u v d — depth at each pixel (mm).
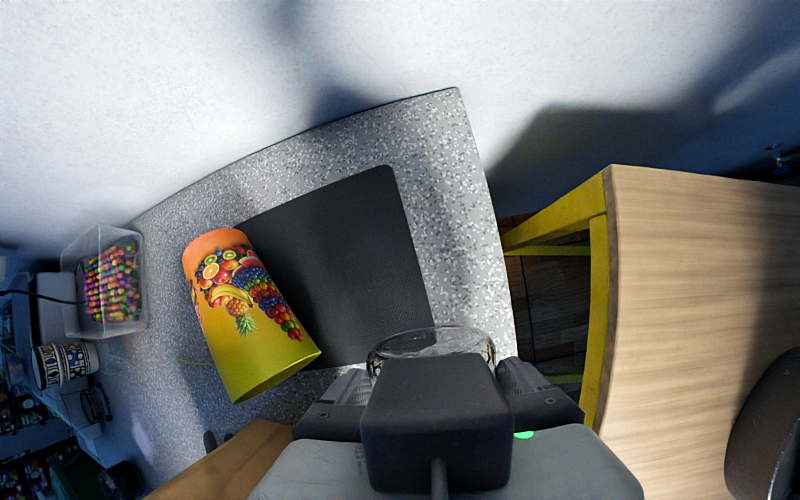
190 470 138
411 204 205
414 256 202
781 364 95
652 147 359
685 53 128
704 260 132
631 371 146
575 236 911
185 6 82
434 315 198
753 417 97
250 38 118
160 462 285
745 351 114
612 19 115
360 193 214
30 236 218
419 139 205
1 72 53
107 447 346
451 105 200
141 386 291
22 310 271
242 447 182
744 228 120
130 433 309
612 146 356
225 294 164
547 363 915
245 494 130
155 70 111
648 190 147
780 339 102
